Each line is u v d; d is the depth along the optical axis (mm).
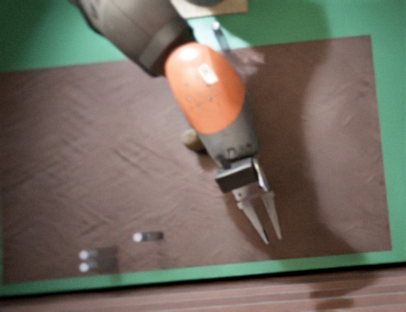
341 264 756
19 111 793
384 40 780
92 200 778
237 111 384
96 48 797
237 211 768
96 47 798
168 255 767
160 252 768
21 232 779
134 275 768
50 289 771
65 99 792
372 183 763
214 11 785
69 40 800
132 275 768
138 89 788
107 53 796
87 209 777
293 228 762
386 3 784
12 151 789
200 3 772
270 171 770
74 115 789
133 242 770
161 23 360
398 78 774
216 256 764
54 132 789
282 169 770
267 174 770
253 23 790
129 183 778
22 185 784
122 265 768
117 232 773
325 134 771
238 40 789
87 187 780
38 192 782
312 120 773
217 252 764
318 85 777
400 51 777
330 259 758
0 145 791
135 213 774
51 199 781
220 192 771
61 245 775
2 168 788
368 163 765
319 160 768
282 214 764
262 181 425
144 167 778
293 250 760
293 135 773
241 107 391
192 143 701
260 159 772
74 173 782
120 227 773
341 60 779
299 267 759
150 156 779
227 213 768
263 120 777
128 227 772
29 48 802
